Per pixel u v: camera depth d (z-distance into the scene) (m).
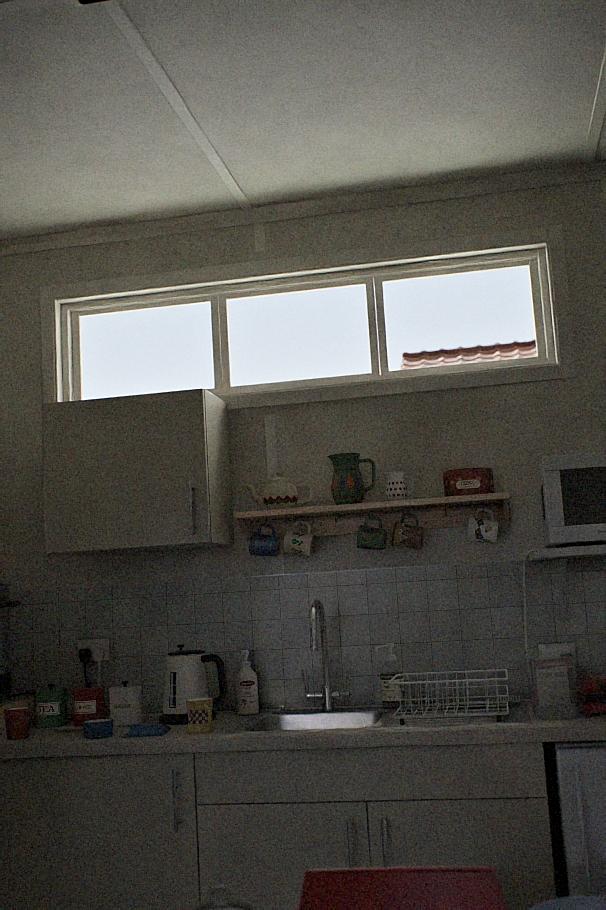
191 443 3.217
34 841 2.874
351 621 3.342
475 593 3.277
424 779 2.693
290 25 2.430
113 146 3.019
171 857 2.795
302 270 3.533
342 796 2.728
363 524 3.364
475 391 3.369
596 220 3.364
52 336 3.679
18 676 3.538
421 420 3.391
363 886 1.753
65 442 3.300
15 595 3.578
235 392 3.574
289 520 3.414
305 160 3.197
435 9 2.399
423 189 3.455
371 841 2.699
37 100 2.718
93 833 2.845
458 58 2.630
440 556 3.323
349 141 3.079
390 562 3.352
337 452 3.432
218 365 3.635
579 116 3.003
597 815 2.582
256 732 2.821
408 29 2.478
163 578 3.493
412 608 3.309
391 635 3.311
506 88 2.805
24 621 3.559
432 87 2.775
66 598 3.540
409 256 3.465
